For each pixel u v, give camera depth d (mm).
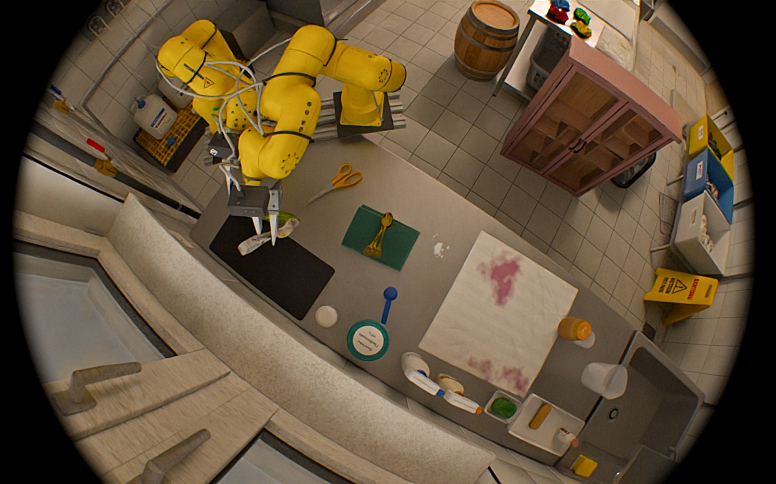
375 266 1003
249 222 1019
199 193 1973
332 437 662
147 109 1633
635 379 1214
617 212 1967
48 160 431
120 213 743
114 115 1602
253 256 1002
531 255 1010
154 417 345
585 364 949
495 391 941
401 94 2082
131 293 593
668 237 1941
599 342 961
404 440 661
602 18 1237
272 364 688
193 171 1997
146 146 1881
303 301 982
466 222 1025
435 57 2140
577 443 786
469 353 961
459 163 2005
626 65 1187
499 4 1599
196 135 1971
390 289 985
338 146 1063
